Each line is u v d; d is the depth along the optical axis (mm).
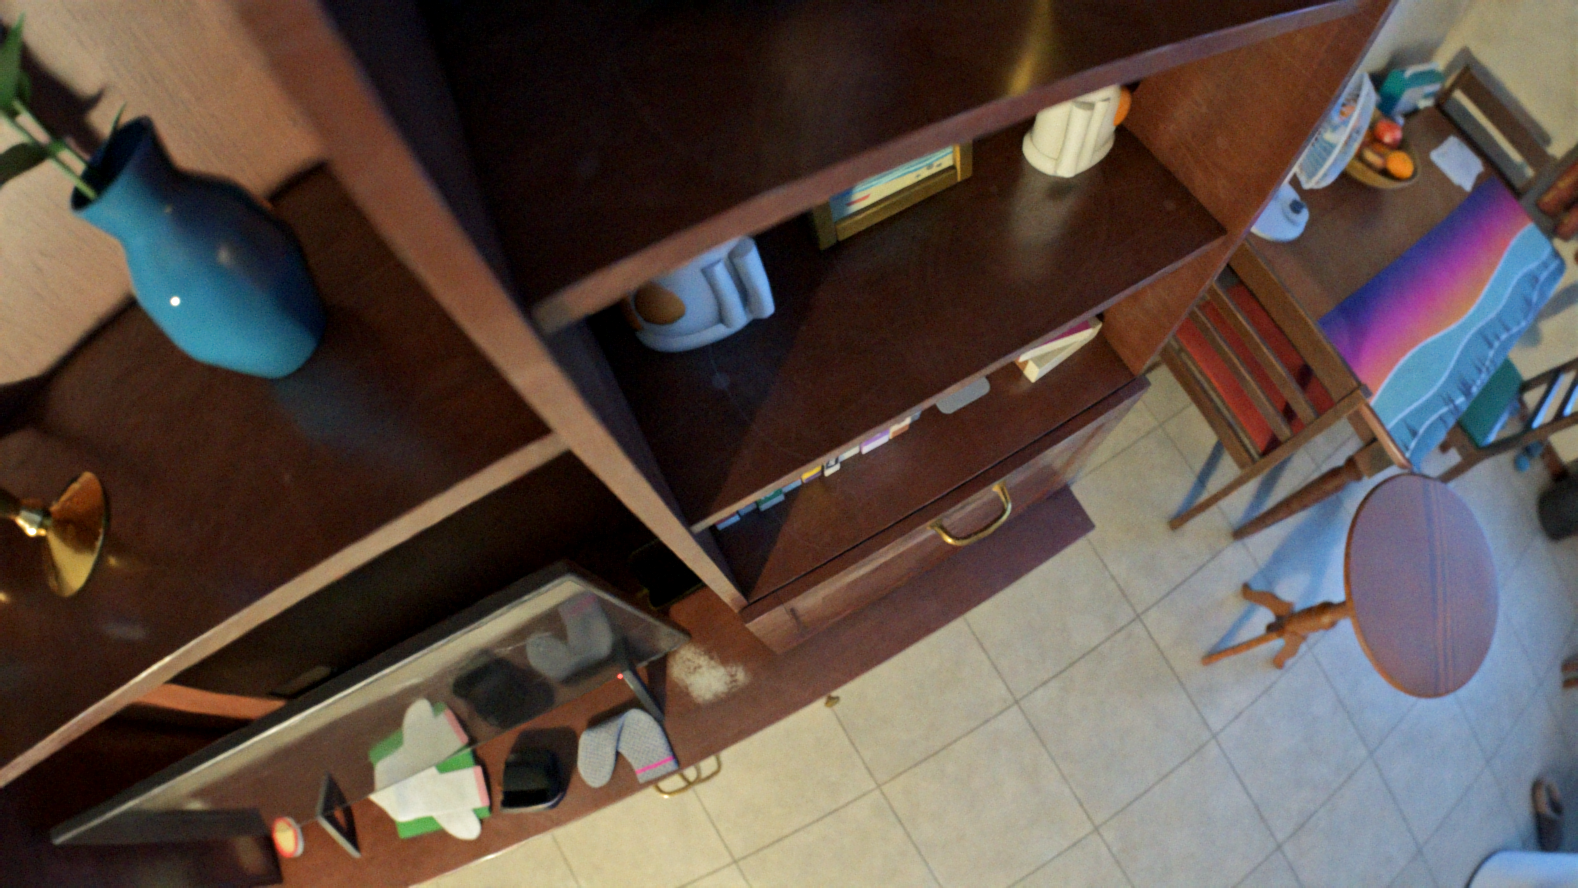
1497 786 1413
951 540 835
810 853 1509
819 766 1597
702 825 1537
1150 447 1915
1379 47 1376
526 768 1057
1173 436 1927
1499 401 1450
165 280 240
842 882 1478
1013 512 1215
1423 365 1171
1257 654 1664
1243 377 1327
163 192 225
